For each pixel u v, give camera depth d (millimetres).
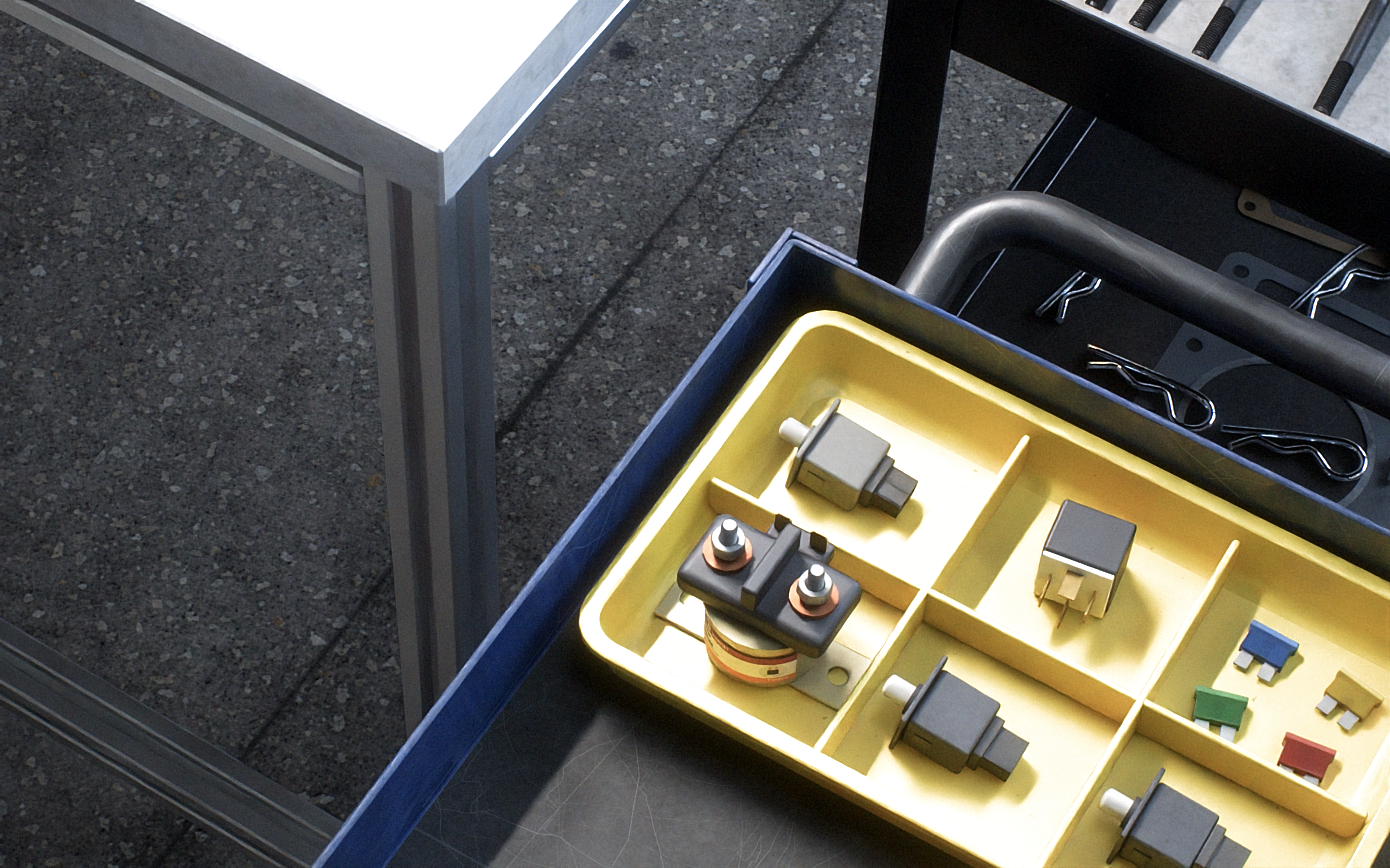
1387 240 1254
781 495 1172
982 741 1100
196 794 1757
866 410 1195
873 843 1095
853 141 2321
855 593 1101
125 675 2048
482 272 1243
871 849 1094
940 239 1195
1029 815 1099
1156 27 1317
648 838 1094
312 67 1147
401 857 1087
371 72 1146
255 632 2070
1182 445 1141
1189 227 1693
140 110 2320
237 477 2138
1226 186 1710
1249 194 1706
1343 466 1607
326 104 1144
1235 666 1135
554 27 1163
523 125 1209
